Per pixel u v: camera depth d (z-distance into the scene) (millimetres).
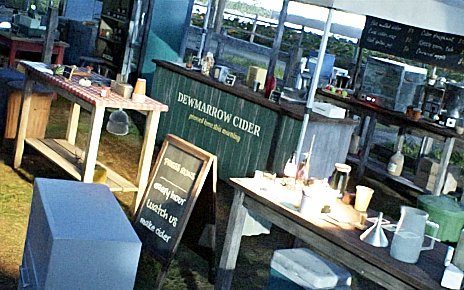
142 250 4866
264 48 11800
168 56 10382
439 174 7485
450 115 7671
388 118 8049
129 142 7858
